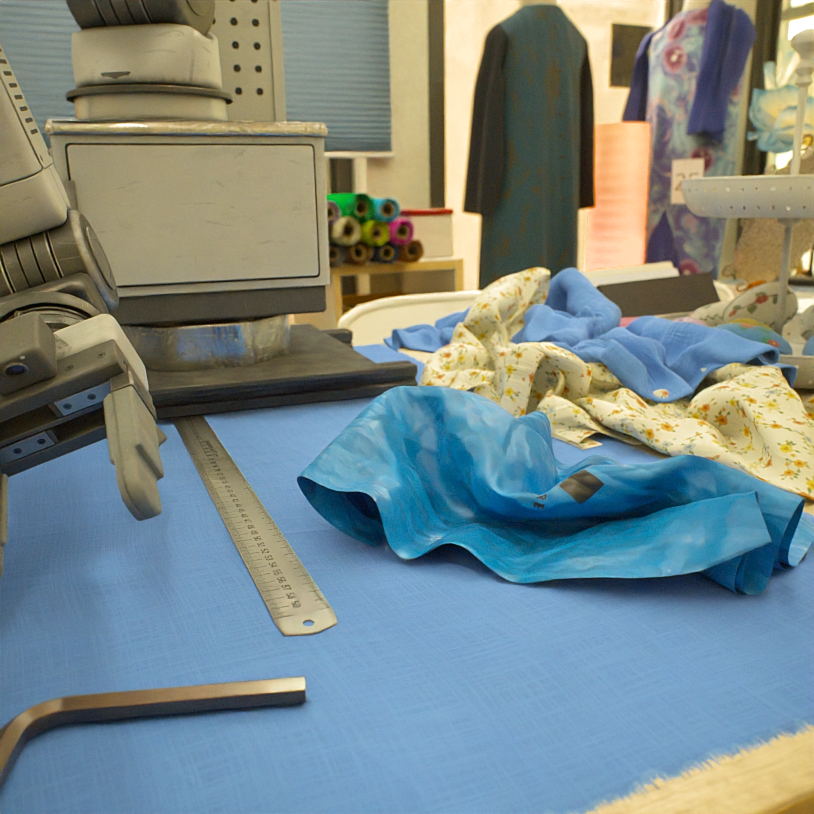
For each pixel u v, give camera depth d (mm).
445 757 297
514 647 369
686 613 396
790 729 309
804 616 391
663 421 641
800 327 883
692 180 878
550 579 419
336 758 298
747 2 2971
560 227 2488
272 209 785
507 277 1056
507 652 365
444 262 2239
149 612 406
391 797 278
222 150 756
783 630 379
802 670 347
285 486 580
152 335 796
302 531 502
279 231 793
